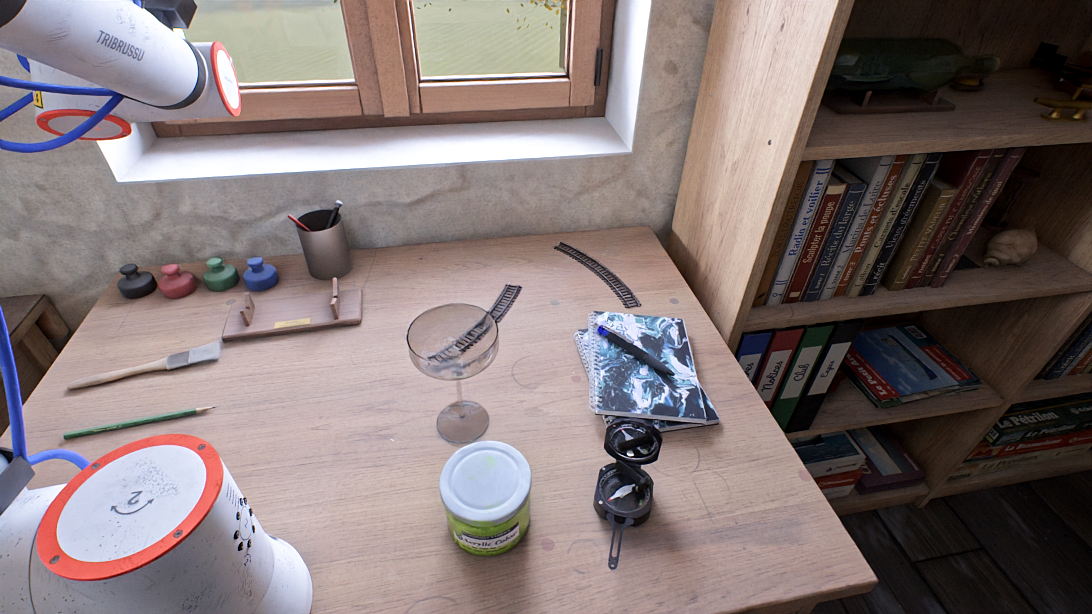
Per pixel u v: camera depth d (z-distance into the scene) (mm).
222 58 613
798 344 1014
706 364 820
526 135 1106
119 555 368
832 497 1484
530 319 891
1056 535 1521
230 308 879
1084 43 1057
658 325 854
